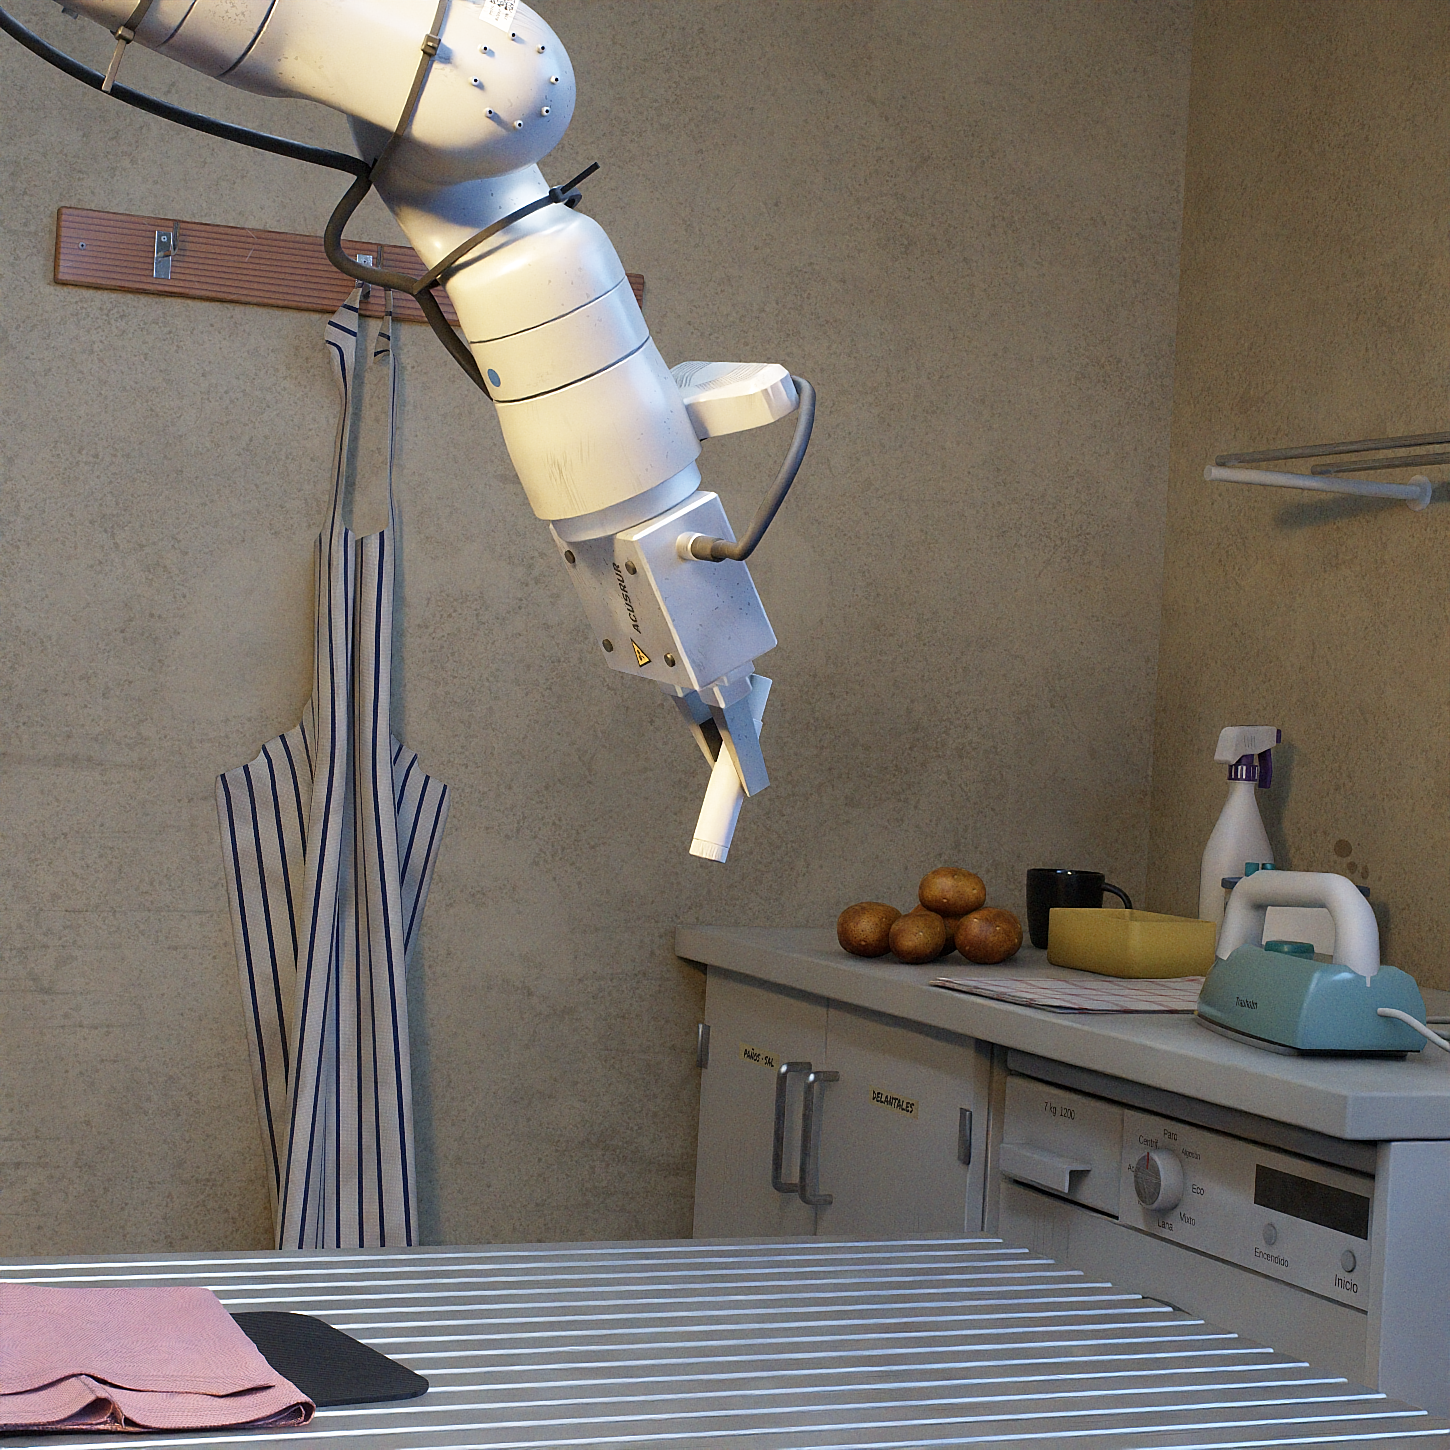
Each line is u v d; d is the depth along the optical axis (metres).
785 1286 1.823
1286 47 3.340
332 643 3.017
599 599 1.200
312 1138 2.949
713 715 1.198
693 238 3.272
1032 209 3.447
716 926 3.262
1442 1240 2.104
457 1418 1.450
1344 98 3.228
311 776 3.058
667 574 1.146
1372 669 3.126
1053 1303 1.816
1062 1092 2.565
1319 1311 2.197
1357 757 3.144
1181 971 2.889
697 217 3.274
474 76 1.069
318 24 1.053
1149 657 3.527
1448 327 3.033
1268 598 3.318
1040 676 3.467
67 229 2.971
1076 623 3.485
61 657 2.999
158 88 3.025
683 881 3.286
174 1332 1.542
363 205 3.117
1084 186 3.475
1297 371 3.287
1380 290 3.147
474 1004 3.189
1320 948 2.930
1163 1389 1.601
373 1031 3.015
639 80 3.241
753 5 3.295
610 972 3.253
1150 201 3.512
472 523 3.175
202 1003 3.067
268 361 3.079
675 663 1.164
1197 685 3.448
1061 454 3.471
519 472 1.160
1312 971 2.272
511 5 1.081
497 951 3.199
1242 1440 1.493
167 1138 3.055
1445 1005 2.783
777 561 3.324
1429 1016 2.598
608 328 1.128
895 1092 2.821
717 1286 1.820
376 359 3.084
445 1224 3.182
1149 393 3.518
